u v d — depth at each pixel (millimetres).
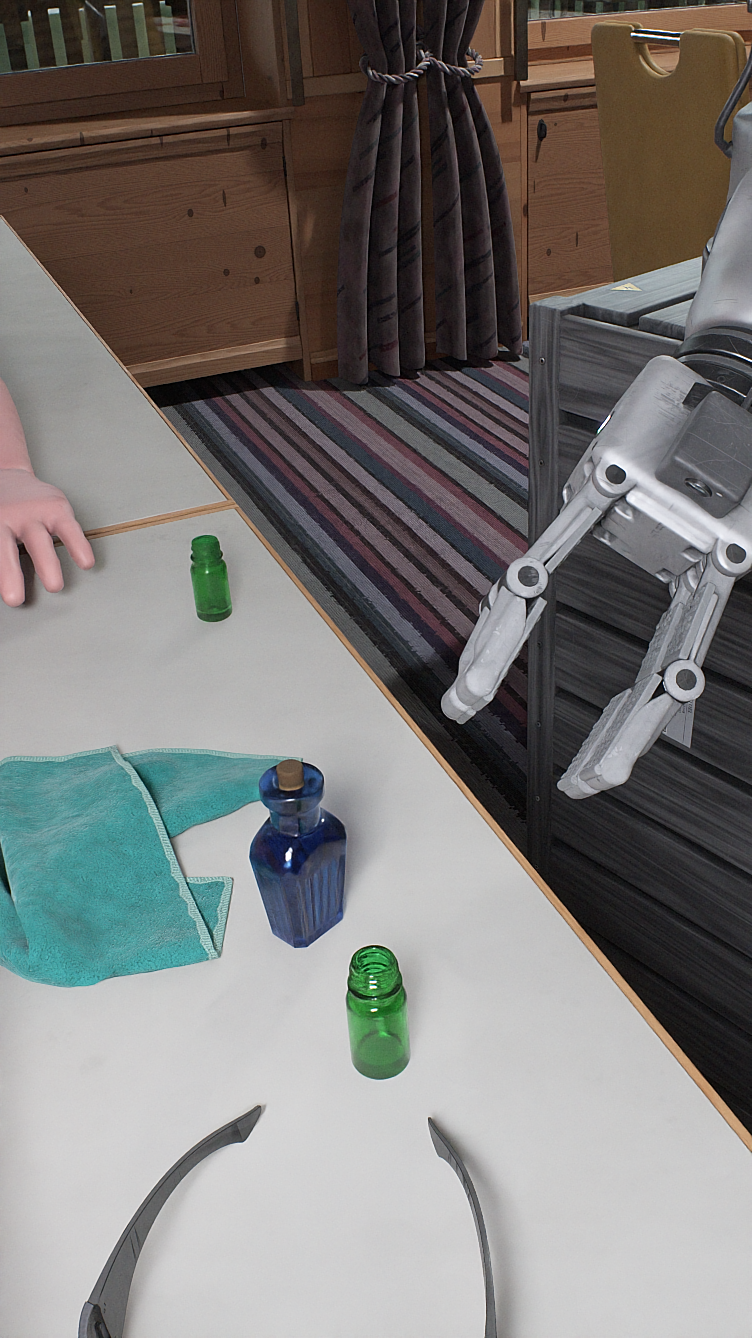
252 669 699
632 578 893
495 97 3280
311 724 648
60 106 3164
